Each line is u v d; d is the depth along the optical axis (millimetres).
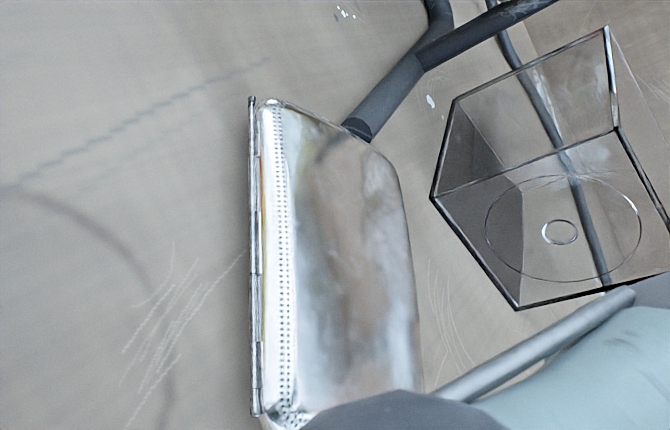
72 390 112
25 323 110
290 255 146
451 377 218
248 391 144
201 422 132
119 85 143
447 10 303
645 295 54
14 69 123
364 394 149
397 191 196
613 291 54
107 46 144
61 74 132
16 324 108
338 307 150
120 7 151
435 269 234
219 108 167
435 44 250
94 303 121
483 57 361
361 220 169
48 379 110
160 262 136
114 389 119
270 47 195
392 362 161
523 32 453
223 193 158
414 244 228
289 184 154
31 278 113
